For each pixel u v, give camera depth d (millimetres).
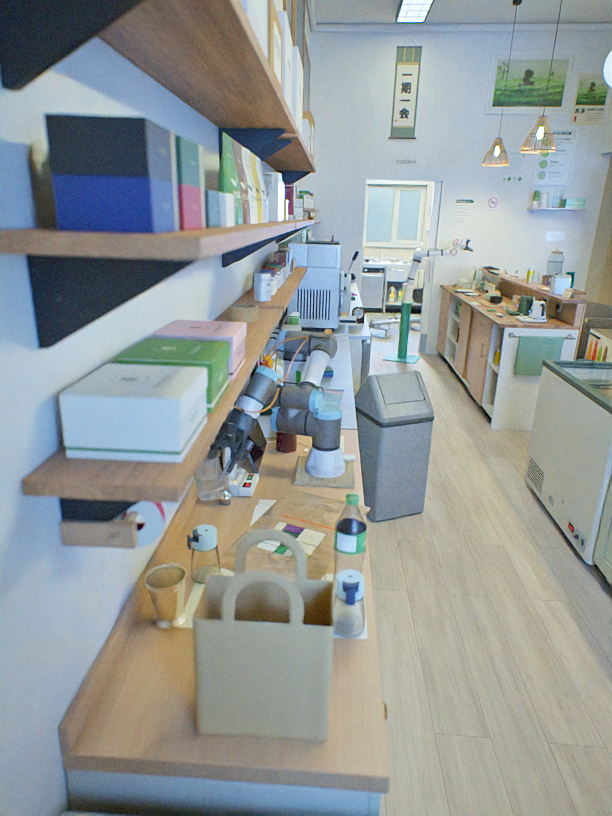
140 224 629
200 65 1015
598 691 2113
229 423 1391
